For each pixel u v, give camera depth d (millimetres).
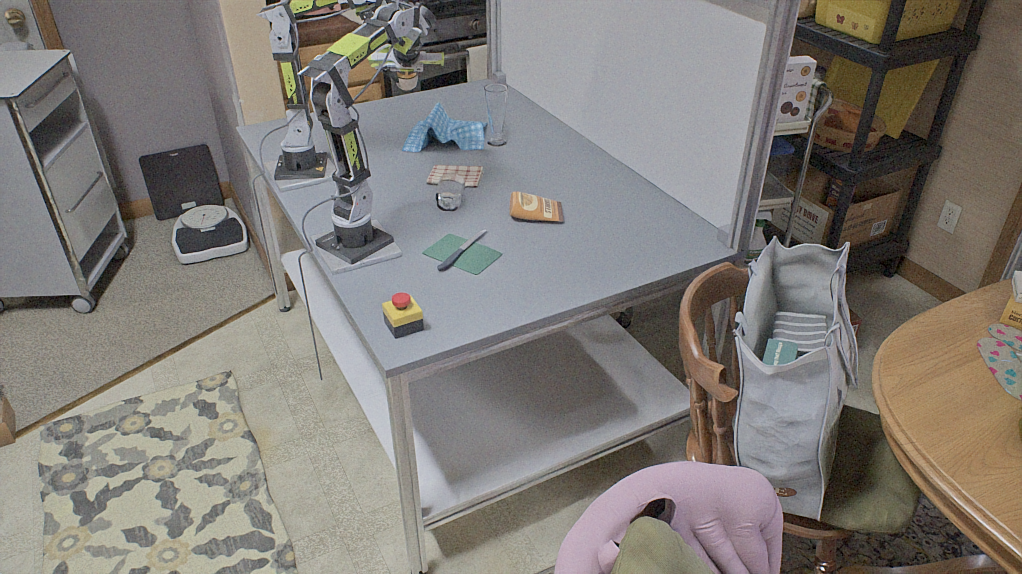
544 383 2361
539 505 2282
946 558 2123
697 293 1754
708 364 1560
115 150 3443
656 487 1261
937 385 1559
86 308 3020
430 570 2107
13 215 2776
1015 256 2798
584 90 2483
